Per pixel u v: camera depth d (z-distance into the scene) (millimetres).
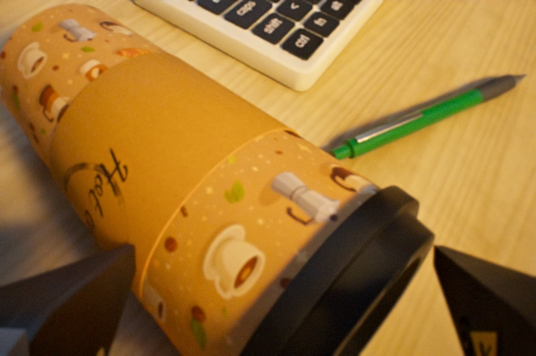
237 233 123
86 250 188
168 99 156
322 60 261
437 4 337
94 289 106
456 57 299
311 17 282
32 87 177
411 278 154
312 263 111
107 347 112
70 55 177
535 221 220
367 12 300
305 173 135
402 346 176
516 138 256
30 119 177
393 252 118
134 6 298
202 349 121
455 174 235
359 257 116
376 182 226
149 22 289
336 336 106
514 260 205
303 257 116
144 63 171
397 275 120
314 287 108
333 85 269
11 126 225
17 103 184
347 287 111
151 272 133
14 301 90
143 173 141
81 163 154
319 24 278
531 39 321
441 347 177
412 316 184
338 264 111
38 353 80
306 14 285
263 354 106
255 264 118
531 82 290
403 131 239
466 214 220
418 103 267
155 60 175
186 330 125
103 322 111
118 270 122
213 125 147
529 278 102
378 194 129
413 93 272
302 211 124
